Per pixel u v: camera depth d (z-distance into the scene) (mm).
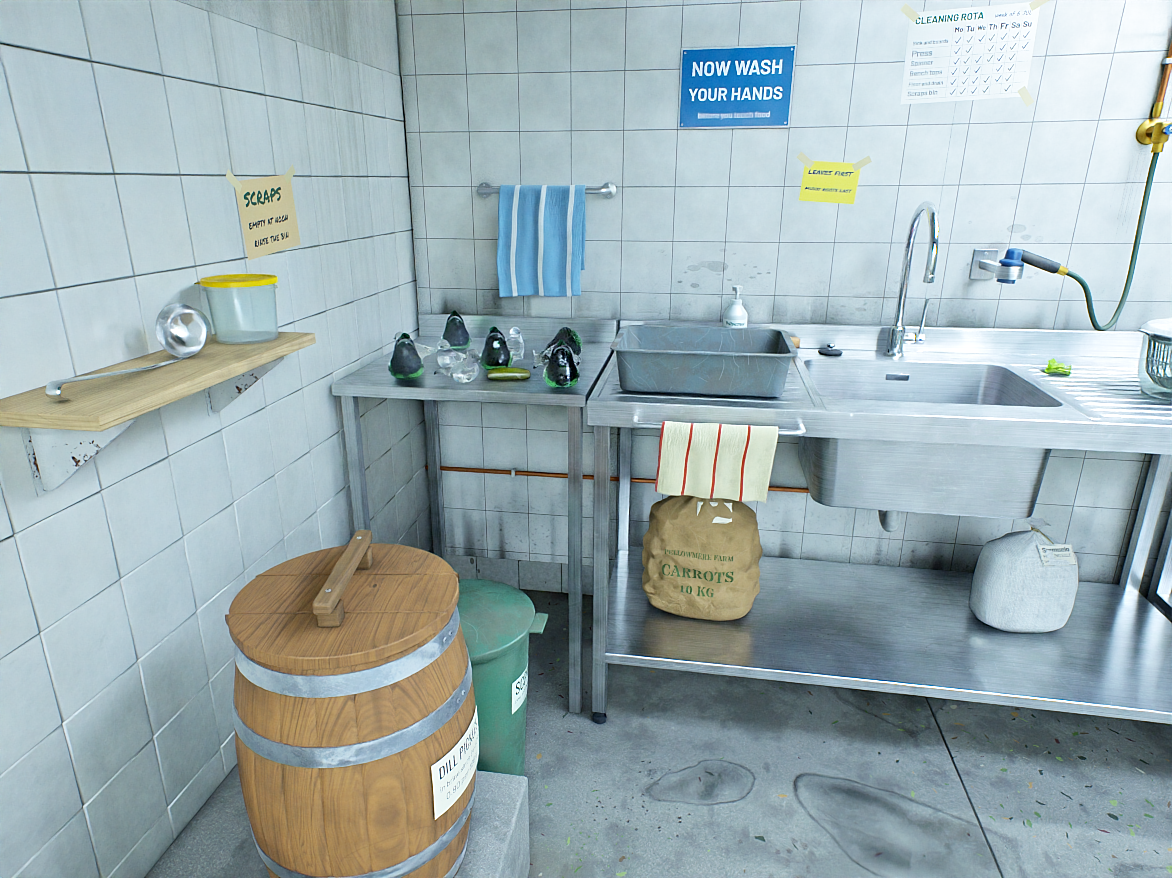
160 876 1325
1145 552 2220
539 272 2225
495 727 1638
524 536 2612
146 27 1229
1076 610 2159
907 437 1628
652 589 2123
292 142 1661
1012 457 1714
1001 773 1873
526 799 1526
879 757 1919
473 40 2138
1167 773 1882
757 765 1890
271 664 1051
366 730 1080
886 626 2077
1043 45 1926
